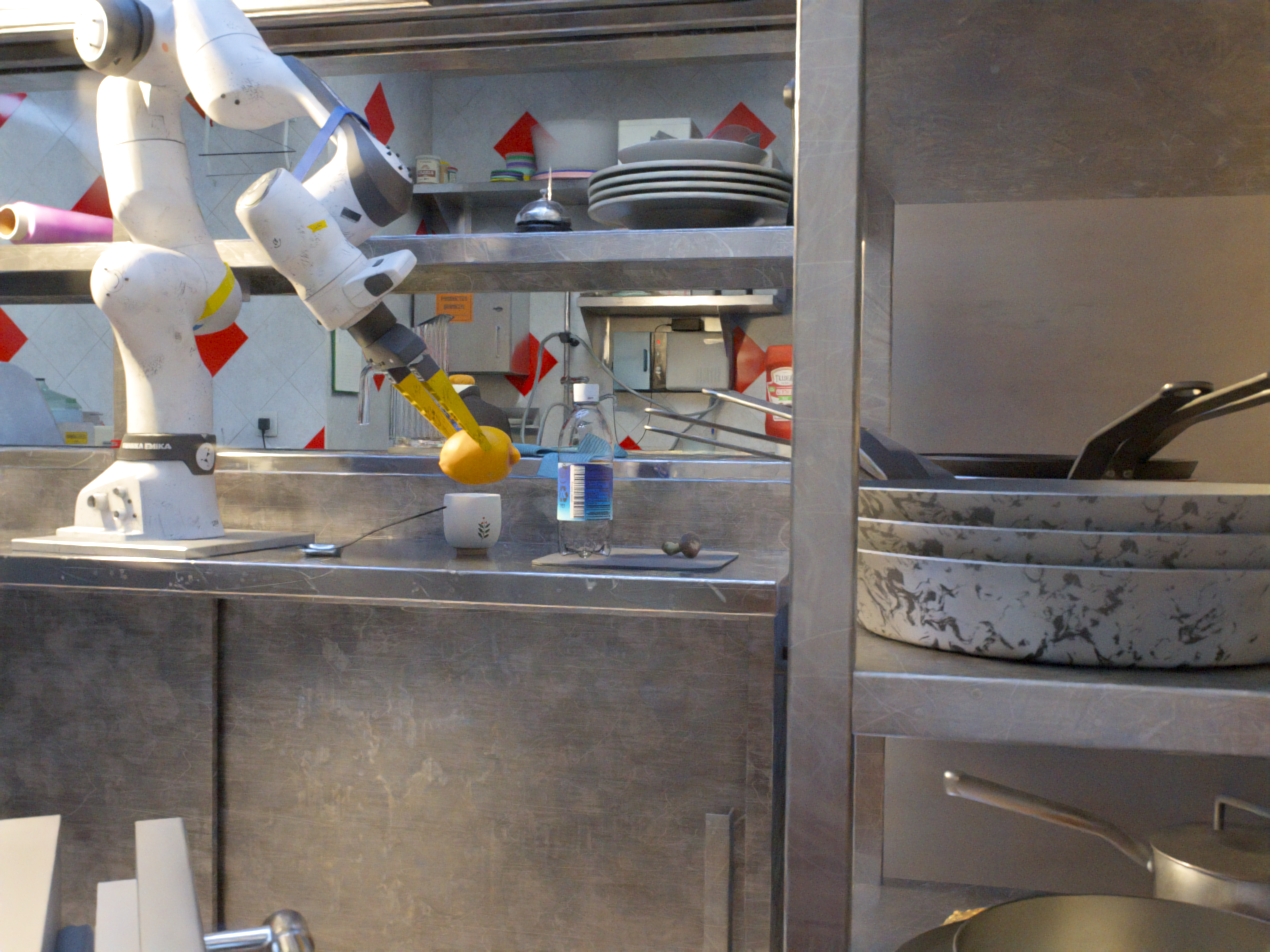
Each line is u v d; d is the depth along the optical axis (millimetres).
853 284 585
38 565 1640
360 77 4590
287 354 4402
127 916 550
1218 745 559
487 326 4970
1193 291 1332
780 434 1851
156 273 1657
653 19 2010
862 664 609
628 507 1864
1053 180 1152
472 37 2080
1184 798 1348
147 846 571
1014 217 1368
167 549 1610
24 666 1679
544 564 1578
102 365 4556
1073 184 1169
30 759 1681
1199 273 1330
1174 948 940
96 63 1648
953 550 620
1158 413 850
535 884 1561
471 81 5225
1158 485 822
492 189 4854
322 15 1986
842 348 587
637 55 2155
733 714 1503
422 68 2246
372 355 1550
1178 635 594
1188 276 1332
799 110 589
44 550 1678
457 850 1582
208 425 1766
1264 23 712
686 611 1462
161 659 1635
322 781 1618
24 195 4604
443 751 1582
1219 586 583
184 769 1633
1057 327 1362
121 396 1977
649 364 4998
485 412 3932
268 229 1442
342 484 1959
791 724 597
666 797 1523
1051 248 1361
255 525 1992
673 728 1519
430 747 1585
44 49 2242
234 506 1999
